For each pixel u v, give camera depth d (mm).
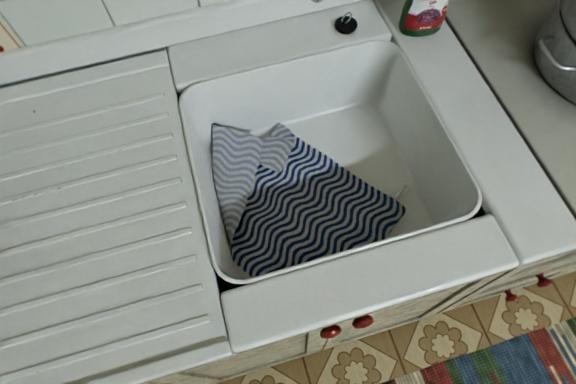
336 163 835
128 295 575
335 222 779
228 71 740
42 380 530
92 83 745
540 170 631
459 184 663
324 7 790
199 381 1005
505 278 909
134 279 585
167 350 541
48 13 662
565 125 666
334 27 779
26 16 656
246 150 818
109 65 755
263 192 812
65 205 641
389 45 761
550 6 784
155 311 564
